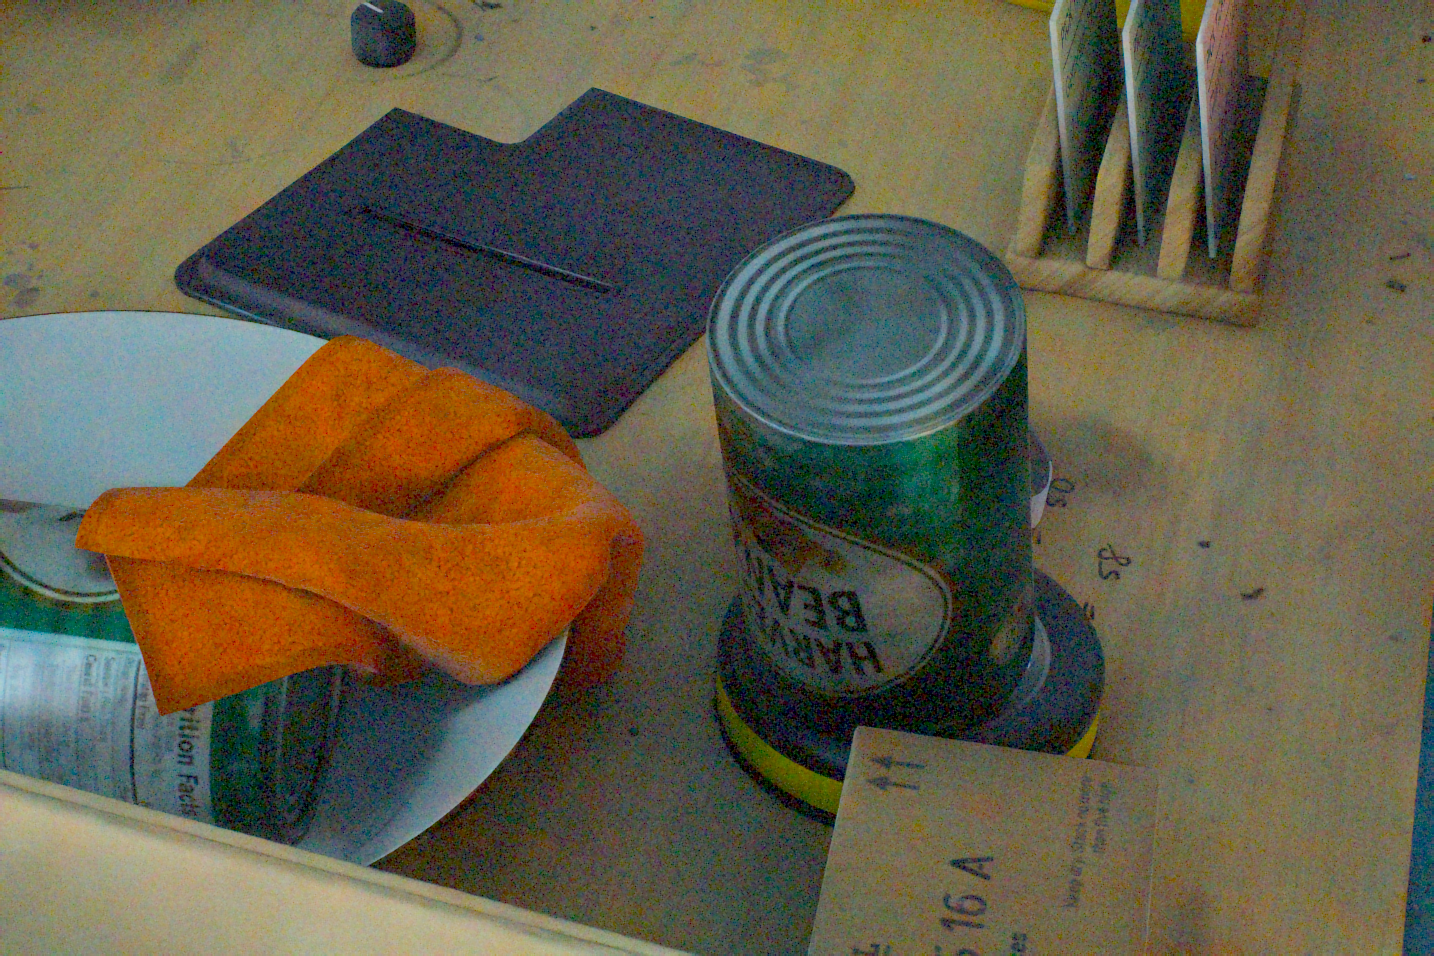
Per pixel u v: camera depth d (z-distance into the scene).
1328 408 0.873
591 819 0.721
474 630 0.650
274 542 0.645
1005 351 0.641
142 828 0.500
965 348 0.643
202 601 0.644
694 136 0.979
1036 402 0.870
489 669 0.657
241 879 0.497
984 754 0.686
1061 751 0.719
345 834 0.682
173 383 0.756
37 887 0.515
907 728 0.704
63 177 0.947
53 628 0.646
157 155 0.960
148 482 0.756
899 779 0.678
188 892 0.503
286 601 0.645
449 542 0.657
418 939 0.491
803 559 0.663
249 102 0.990
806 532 0.655
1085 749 0.734
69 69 1.002
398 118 0.980
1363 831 0.729
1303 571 0.811
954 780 0.679
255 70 1.007
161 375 0.757
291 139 0.972
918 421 0.630
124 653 0.644
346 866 0.495
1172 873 0.715
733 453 0.658
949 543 0.658
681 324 0.886
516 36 1.034
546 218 0.934
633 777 0.734
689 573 0.799
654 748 0.743
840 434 0.630
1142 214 0.911
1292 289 0.924
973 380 0.636
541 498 0.695
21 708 0.645
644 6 1.055
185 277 0.899
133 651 0.644
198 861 0.498
